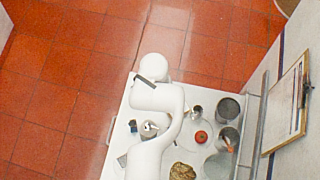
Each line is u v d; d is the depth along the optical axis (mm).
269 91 1084
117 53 2633
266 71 1225
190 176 1358
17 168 2159
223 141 1469
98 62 2592
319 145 648
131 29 2740
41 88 2471
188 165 1402
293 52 992
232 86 2512
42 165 2182
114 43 2675
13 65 2557
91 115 2382
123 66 2580
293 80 879
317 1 861
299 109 783
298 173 713
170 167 1411
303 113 753
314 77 779
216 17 2812
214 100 1570
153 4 2863
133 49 2653
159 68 887
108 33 2718
